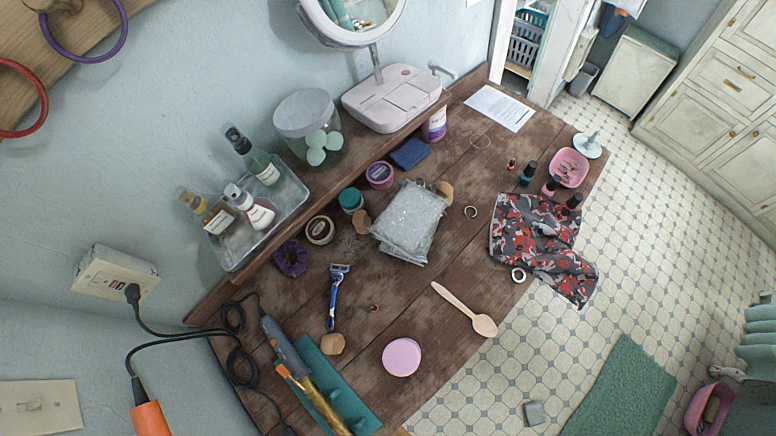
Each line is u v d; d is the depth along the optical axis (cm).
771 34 49.9
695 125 108.4
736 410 53.0
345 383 41.1
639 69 127.8
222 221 32.8
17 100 10.2
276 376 43.0
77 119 15.9
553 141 58.2
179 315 43.4
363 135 39.7
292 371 39.7
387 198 57.1
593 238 125.5
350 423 37.6
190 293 42.8
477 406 99.9
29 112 12.0
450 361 40.9
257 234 33.9
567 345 104.6
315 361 43.3
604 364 95.7
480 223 51.5
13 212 13.9
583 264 41.8
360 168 37.4
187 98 24.2
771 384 45.7
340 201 53.7
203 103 26.1
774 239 89.4
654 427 75.2
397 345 37.1
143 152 23.5
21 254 15.8
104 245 24.7
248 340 46.8
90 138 17.8
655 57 113.5
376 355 43.1
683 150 124.4
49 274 19.4
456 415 99.4
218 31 21.9
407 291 47.7
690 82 96.9
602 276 115.6
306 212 34.9
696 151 116.5
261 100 32.0
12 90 9.6
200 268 41.6
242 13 22.4
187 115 25.4
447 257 49.5
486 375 105.8
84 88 15.0
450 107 67.3
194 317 45.3
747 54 63.5
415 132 64.5
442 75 58.4
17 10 7.4
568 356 102.2
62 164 16.5
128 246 27.8
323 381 41.5
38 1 6.3
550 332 109.1
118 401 21.8
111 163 21.0
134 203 25.7
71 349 20.3
